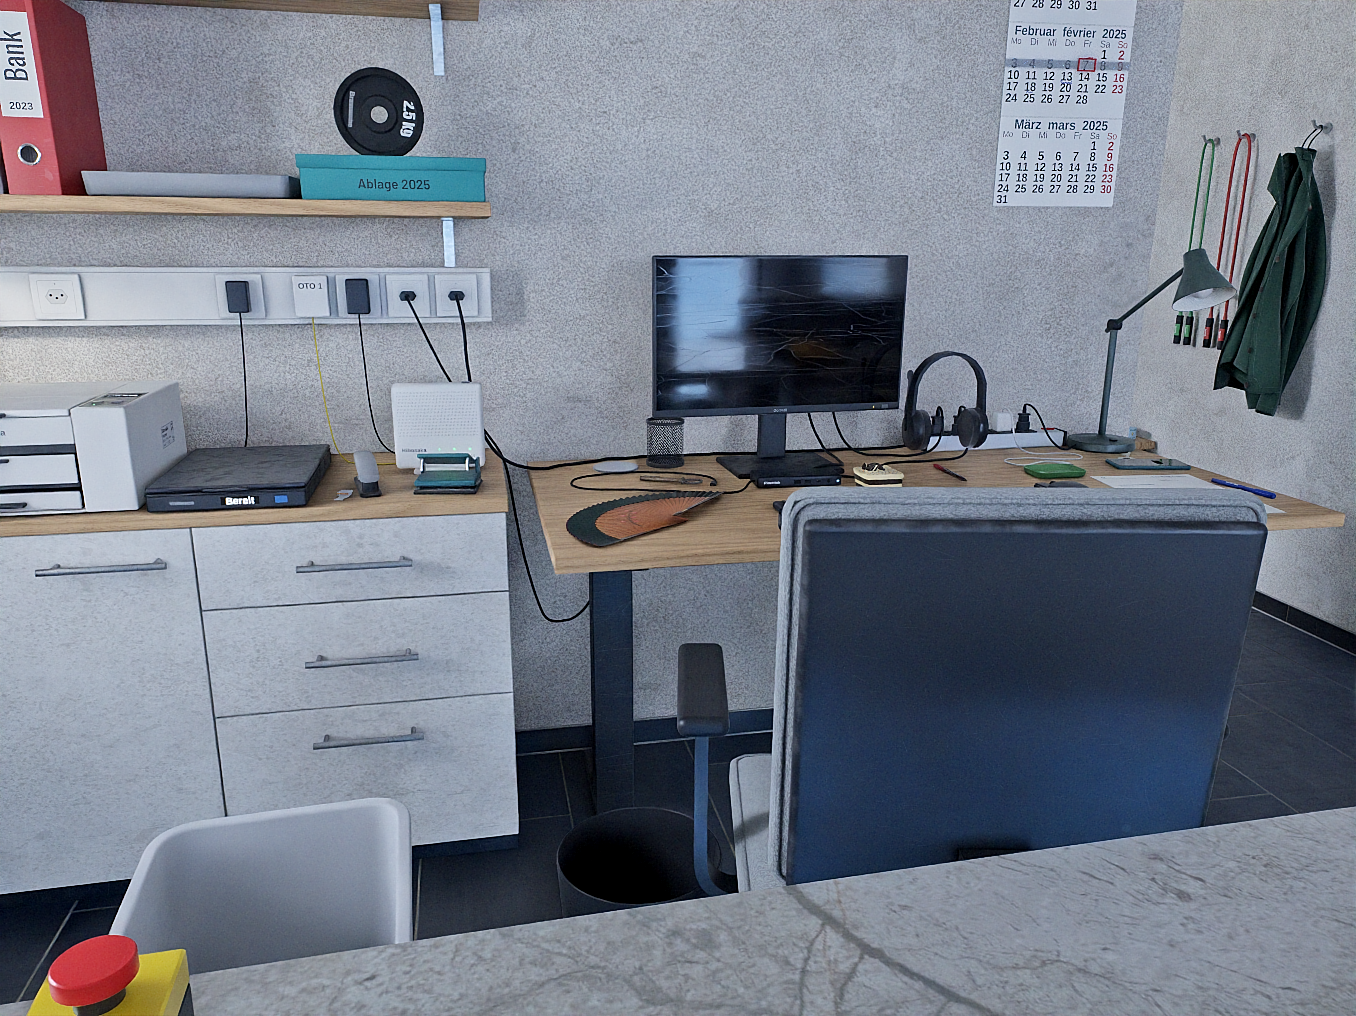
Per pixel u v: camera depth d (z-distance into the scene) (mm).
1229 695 923
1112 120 2296
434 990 615
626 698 2029
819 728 938
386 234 2051
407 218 2051
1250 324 3123
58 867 1791
